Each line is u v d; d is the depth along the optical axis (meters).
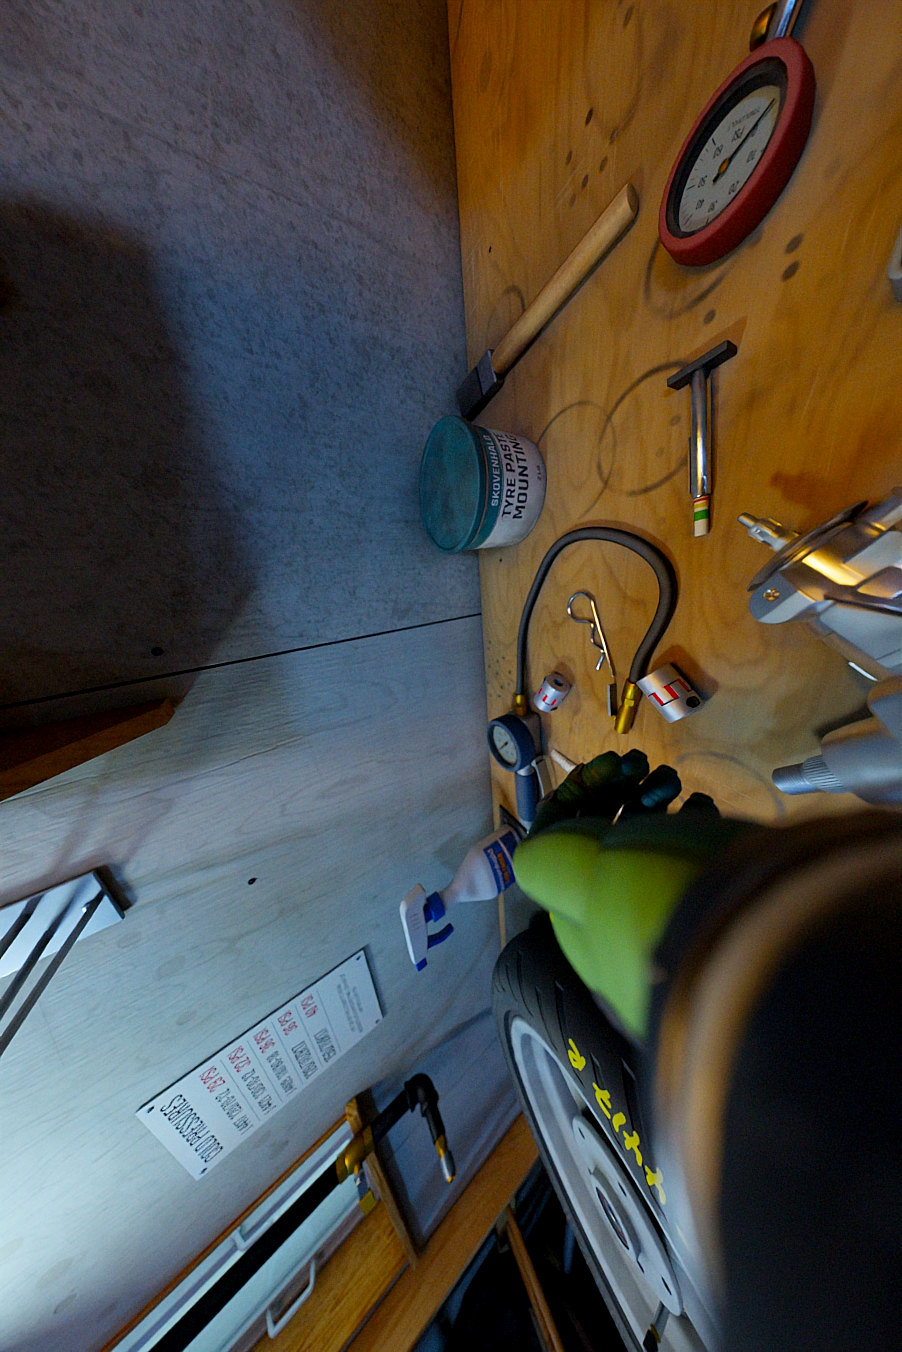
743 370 0.177
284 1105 0.478
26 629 0.233
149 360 0.236
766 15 0.134
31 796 0.254
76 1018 0.306
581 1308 1.044
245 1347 0.739
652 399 0.218
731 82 0.141
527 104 0.243
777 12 0.132
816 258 0.148
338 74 0.257
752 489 0.185
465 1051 0.754
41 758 0.199
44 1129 0.312
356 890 0.460
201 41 0.217
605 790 0.146
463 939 0.641
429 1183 0.809
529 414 0.309
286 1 0.233
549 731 0.396
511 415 0.329
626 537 0.246
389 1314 0.797
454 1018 0.692
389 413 0.337
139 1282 0.410
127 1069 0.342
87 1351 0.392
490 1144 0.981
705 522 0.203
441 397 0.364
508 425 0.336
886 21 0.122
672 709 0.228
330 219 0.275
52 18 0.186
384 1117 0.565
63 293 0.209
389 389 0.332
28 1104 0.300
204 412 0.259
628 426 0.235
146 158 0.215
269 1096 0.454
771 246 0.158
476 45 0.268
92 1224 0.360
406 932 0.414
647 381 0.218
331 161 0.267
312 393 0.296
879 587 0.124
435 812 0.513
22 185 0.193
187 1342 0.413
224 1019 0.392
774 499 0.178
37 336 0.208
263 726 0.339
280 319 0.272
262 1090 0.444
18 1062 0.289
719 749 0.233
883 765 0.125
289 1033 0.448
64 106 0.194
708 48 0.161
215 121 0.228
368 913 0.483
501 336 0.317
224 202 0.239
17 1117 0.298
